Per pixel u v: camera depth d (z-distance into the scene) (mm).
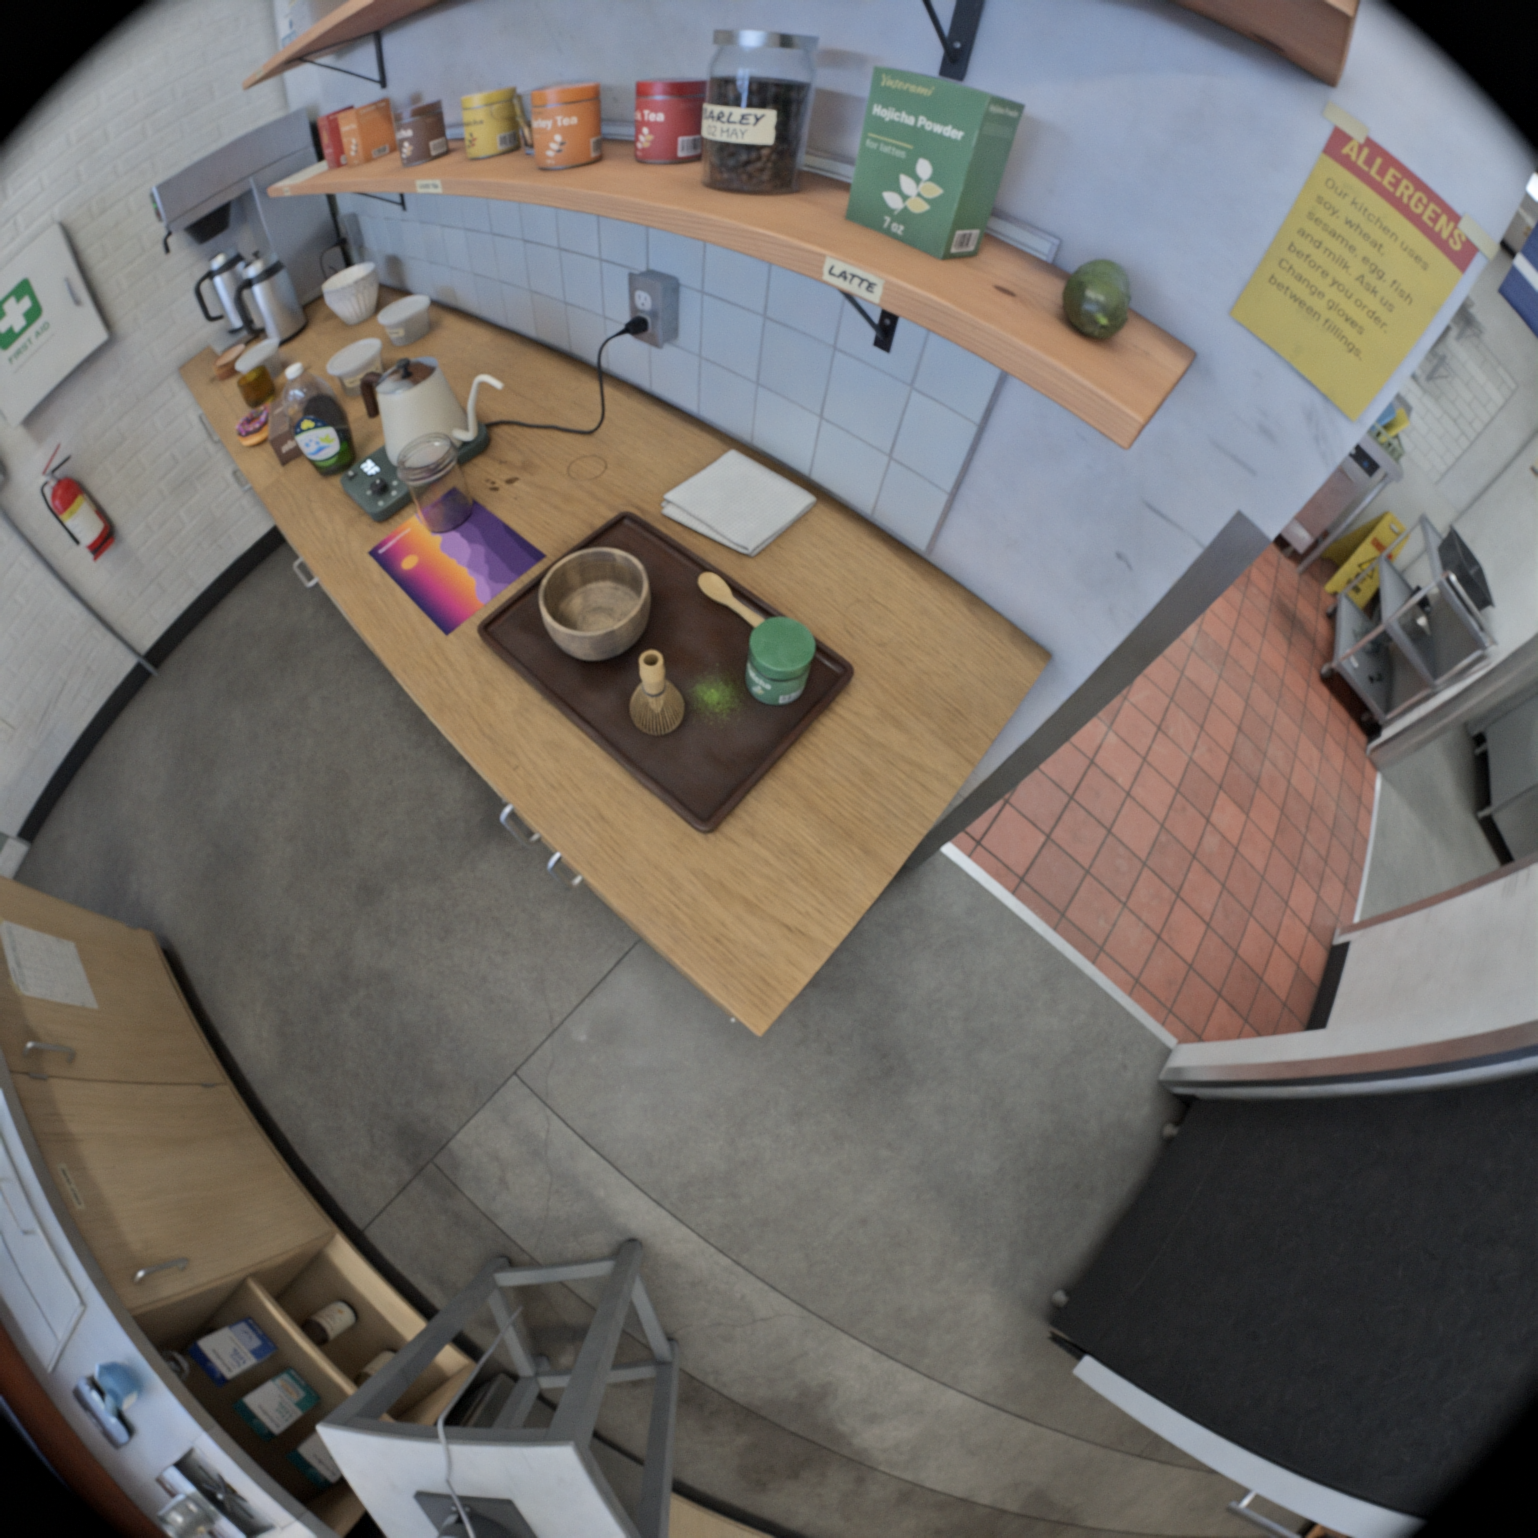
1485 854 1893
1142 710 1872
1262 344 316
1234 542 473
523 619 706
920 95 238
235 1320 577
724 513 791
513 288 872
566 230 690
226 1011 1233
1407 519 1965
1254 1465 287
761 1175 1276
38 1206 280
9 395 453
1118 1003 1495
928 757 693
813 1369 1070
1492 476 1315
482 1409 771
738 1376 1050
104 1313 251
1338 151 126
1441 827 1899
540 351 952
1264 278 268
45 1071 484
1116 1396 677
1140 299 368
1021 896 1591
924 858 1481
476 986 1377
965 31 226
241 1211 756
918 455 682
